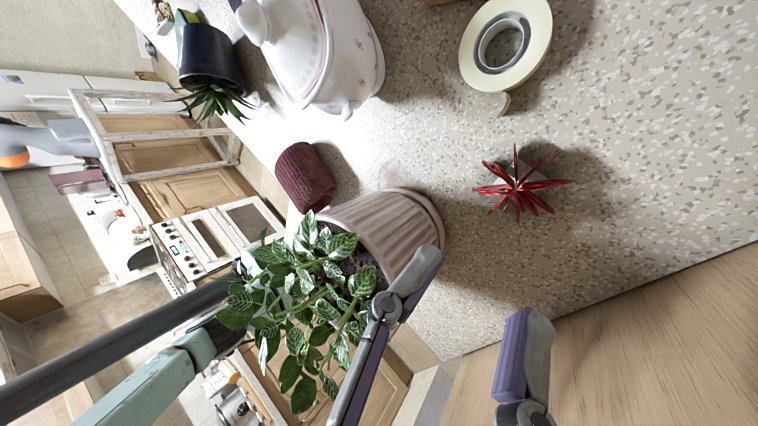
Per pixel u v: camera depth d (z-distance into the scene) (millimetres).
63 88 2042
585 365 153
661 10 121
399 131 234
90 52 2488
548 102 160
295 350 148
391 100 228
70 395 1190
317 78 162
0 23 2025
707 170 130
